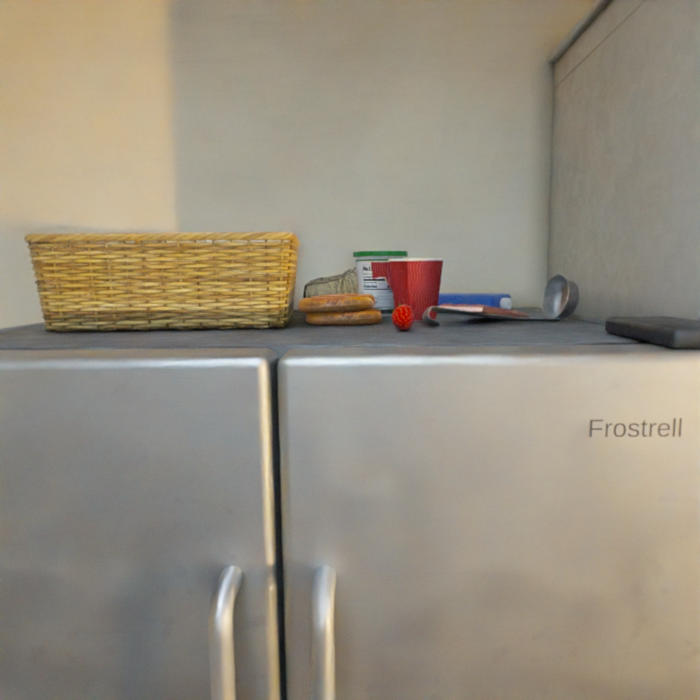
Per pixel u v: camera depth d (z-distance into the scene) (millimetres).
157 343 663
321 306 844
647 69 825
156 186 1272
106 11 1226
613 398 547
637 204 858
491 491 562
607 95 959
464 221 1270
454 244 1277
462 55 1224
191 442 561
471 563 572
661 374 544
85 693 599
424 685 591
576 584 573
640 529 564
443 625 581
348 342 650
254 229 1281
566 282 908
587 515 563
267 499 569
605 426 551
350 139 1251
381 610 581
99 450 564
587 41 1041
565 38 1111
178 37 1230
